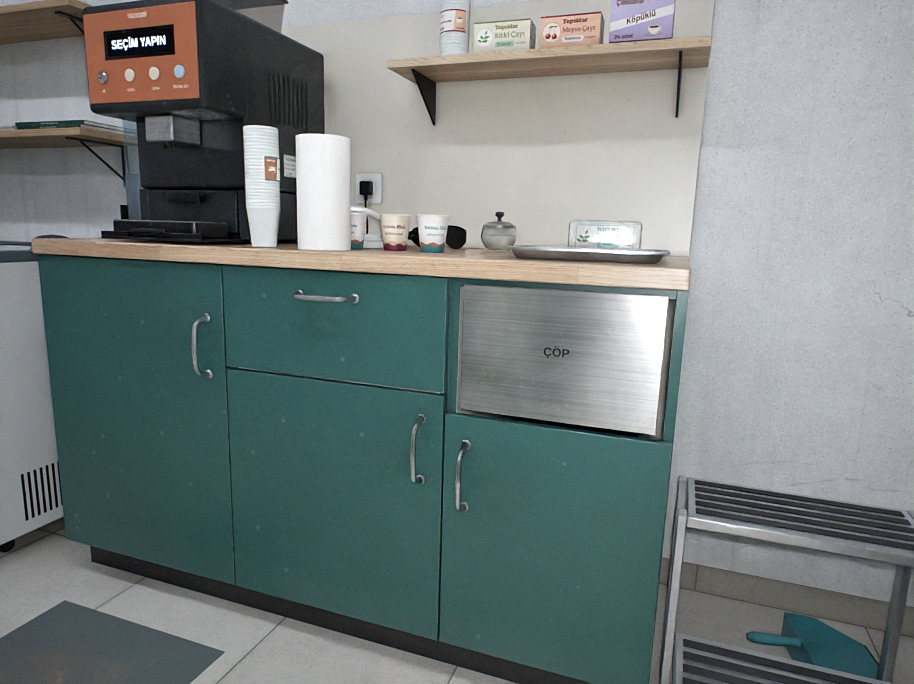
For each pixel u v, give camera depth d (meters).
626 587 1.114
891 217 1.371
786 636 1.383
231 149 1.450
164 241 1.531
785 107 1.406
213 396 1.378
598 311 1.051
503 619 1.214
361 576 1.318
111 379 1.481
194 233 1.374
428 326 1.164
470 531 1.207
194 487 1.445
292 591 1.394
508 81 1.594
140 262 1.386
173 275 1.359
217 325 1.340
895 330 1.404
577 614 1.157
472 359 1.147
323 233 1.254
